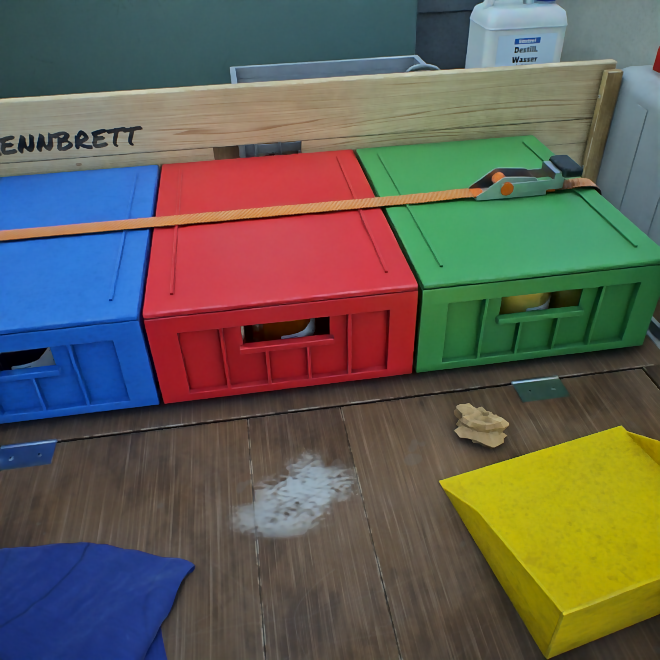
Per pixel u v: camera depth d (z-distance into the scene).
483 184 0.882
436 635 0.534
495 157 0.977
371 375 0.770
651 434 0.710
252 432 0.723
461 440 0.707
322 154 0.999
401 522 0.624
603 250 0.752
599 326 0.794
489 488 0.652
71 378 0.710
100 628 0.531
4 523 0.631
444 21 1.755
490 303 0.743
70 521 0.631
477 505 0.636
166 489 0.660
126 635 0.522
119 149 0.963
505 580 0.559
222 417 0.742
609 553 0.589
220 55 1.569
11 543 0.612
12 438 0.721
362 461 0.686
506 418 0.733
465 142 1.028
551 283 0.729
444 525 0.620
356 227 0.807
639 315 0.783
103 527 0.625
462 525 0.620
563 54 1.694
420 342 0.751
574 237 0.777
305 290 0.695
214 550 0.602
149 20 1.498
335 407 0.758
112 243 0.785
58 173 0.958
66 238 0.797
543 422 0.727
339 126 0.996
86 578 0.579
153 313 0.668
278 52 1.587
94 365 0.705
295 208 0.843
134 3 1.472
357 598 0.562
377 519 0.627
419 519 0.626
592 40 1.558
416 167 0.952
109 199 0.884
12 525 0.628
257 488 0.659
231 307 0.678
